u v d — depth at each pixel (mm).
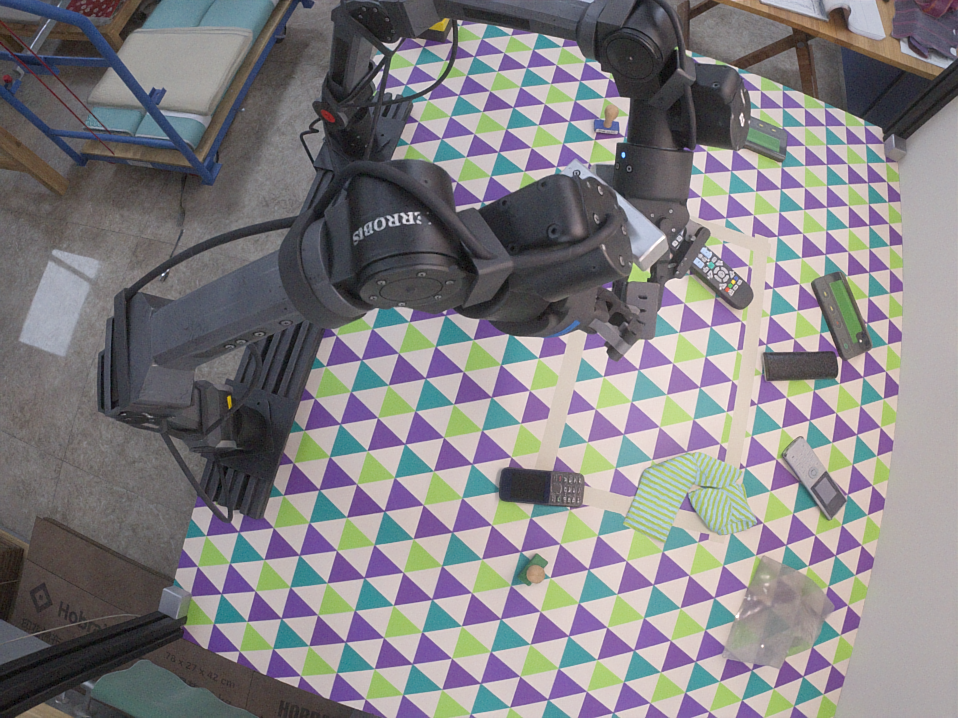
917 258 837
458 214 278
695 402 828
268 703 1163
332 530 789
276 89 1800
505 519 792
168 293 1625
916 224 852
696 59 985
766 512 787
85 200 1716
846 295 856
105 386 382
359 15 508
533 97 957
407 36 506
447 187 265
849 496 788
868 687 658
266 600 764
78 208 1709
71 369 1571
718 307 863
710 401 828
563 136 937
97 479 1490
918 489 706
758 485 797
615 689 730
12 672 419
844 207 909
